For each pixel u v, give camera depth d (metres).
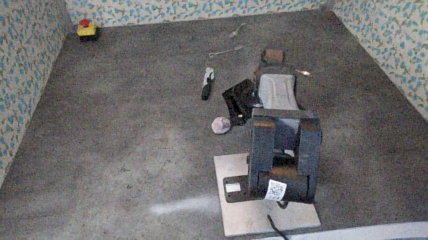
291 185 0.413
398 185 0.780
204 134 0.923
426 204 0.744
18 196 0.797
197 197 0.774
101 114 1.000
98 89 1.091
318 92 1.039
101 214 0.752
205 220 0.731
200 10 1.393
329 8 1.434
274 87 0.516
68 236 0.716
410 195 0.760
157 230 0.718
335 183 0.790
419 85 0.943
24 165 0.866
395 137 0.890
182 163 0.850
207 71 1.136
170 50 1.254
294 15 1.421
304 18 1.398
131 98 1.051
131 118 0.982
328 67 1.135
